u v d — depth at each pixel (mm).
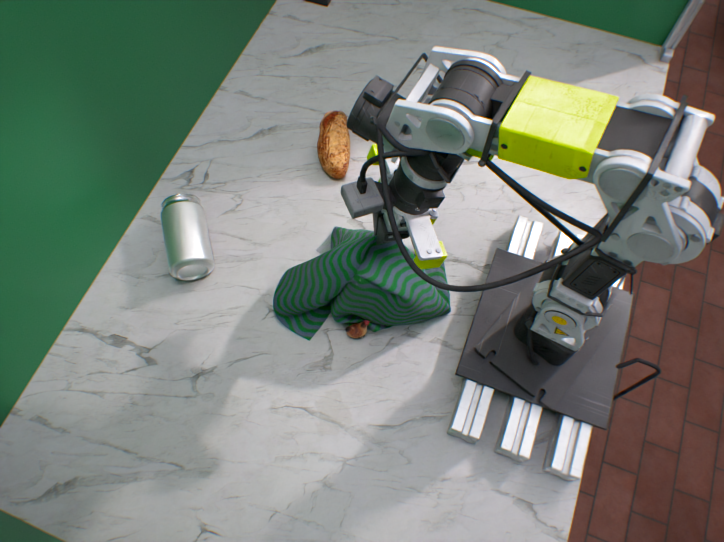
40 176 701
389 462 760
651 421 1638
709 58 2243
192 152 982
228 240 907
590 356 763
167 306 860
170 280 878
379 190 610
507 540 718
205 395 801
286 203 936
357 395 799
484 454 763
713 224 469
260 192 946
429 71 531
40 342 806
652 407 1655
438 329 840
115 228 886
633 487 1562
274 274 881
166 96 897
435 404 793
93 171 793
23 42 612
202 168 968
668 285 1822
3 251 685
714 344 1735
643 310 1786
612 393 751
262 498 742
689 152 419
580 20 1098
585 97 462
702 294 1807
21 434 779
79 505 740
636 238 475
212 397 800
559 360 739
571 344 697
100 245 864
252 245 903
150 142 898
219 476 754
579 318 642
